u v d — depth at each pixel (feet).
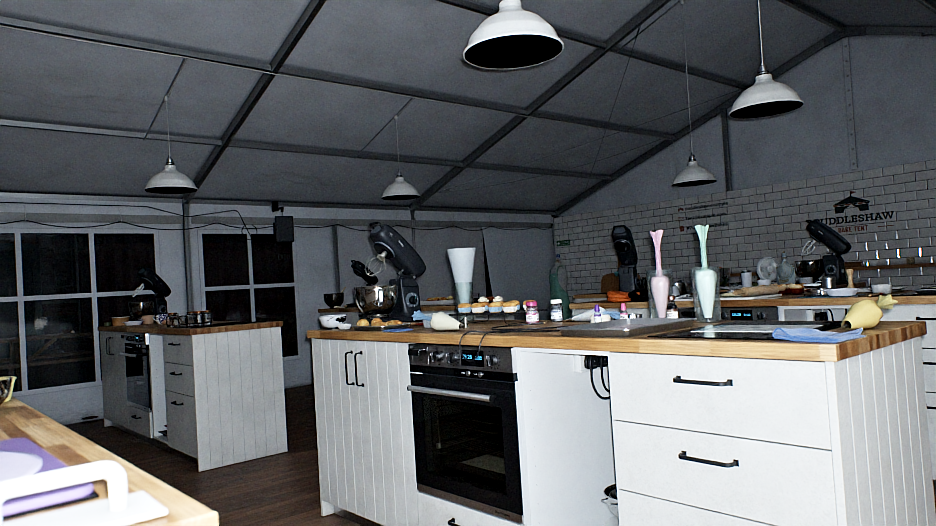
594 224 34.092
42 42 15.270
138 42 15.888
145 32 15.828
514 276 34.113
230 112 19.741
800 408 5.120
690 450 5.831
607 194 34.090
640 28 21.652
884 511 5.400
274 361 15.403
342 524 10.457
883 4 21.316
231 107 19.520
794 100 12.203
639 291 14.441
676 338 6.002
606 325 7.540
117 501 1.934
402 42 18.797
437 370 8.473
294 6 16.358
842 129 25.742
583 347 6.620
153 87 17.715
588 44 21.285
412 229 30.083
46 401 20.811
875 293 10.801
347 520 10.624
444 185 28.434
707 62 25.177
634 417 6.255
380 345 9.433
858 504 5.077
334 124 21.877
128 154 20.304
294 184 25.078
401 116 22.591
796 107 12.851
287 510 11.306
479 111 23.814
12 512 2.005
